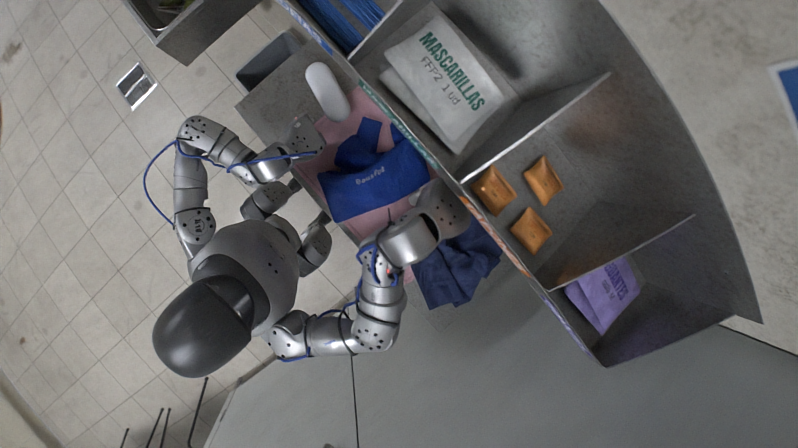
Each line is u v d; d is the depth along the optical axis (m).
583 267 0.324
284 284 0.551
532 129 0.296
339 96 0.701
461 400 0.544
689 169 0.217
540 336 0.535
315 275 1.617
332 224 1.627
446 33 0.380
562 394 0.395
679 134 0.208
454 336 0.740
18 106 1.661
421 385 0.666
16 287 1.615
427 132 0.397
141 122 1.651
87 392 1.588
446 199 0.416
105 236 1.628
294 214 1.630
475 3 0.337
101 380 1.592
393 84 0.386
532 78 0.349
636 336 0.334
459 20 0.387
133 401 1.587
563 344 0.476
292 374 1.200
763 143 0.137
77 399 1.585
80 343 1.602
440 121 0.376
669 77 0.190
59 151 1.648
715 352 0.245
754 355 0.196
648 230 0.277
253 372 1.597
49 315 1.609
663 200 0.270
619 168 0.310
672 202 0.258
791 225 0.134
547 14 0.261
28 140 1.652
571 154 0.380
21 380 1.587
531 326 0.575
